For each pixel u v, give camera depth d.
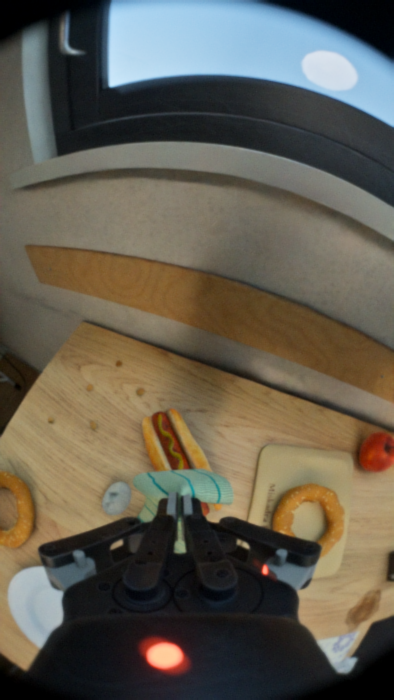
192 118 0.138
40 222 0.275
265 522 0.219
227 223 0.198
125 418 0.313
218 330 0.319
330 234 0.157
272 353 0.308
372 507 0.214
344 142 0.100
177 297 0.299
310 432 0.302
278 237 0.187
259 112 0.113
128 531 0.086
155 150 0.133
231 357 0.371
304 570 0.051
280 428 0.308
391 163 0.085
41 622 0.099
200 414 0.321
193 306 0.301
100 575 0.051
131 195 0.205
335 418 0.314
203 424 0.312
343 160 0.115
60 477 0.254
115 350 0.382
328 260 0.178
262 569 0.066
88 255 0.293
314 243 0.173
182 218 0.212
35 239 0.312
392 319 0.180
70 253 0.301
